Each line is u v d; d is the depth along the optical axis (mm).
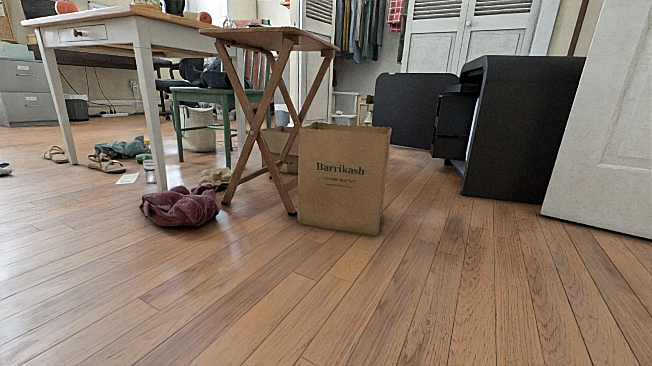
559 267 876
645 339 625
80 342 559
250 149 1096
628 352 590
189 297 688
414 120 2070
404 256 898
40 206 1129
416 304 698
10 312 622
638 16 948
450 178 1738
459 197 1427
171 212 990
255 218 1108
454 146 1773
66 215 1065
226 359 538
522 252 950
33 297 667
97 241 905
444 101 1712
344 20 2756
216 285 733
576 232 1109
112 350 545
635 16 952
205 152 2108
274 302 684
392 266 844
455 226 1115
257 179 1564
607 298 748
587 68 1047
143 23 1094
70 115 3255
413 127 2086
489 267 860
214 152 2125
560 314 686
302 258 864
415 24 2279
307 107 1388
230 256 858
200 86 1699
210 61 4286
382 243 968
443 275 813
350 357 553
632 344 610
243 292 712
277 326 616
